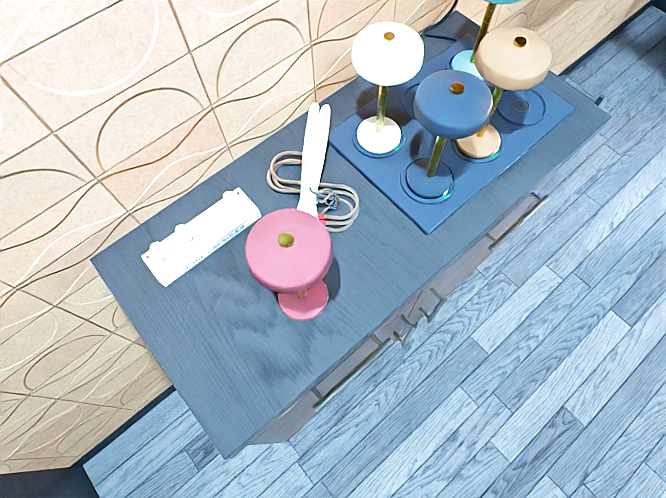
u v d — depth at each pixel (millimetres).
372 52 589
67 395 991
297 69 736
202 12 542
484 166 754
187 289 689
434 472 1333
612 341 1483
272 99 748
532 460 1340
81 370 955
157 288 691
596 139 1831
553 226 1668
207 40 576
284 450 1370
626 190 1725
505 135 780
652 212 1682
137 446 1385
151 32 516
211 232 703
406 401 1421
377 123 745
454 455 1351
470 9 984
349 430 1389
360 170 760
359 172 772
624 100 1914
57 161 553
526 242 1643
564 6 1365
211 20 559
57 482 1203
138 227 738
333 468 1345
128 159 628
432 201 722
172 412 1425
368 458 1354
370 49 590
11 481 1053
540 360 1463
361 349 902
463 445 1362
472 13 1003
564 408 1399
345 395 1433
